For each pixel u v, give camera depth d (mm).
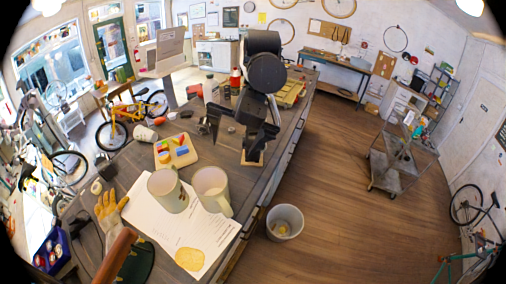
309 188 1495
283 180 1559
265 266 940
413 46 1750
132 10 2370
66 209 289
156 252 313
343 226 1178
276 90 239
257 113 244
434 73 1740
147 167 532
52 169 574
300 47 3031
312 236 1127
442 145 1797
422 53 1701
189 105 889
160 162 530
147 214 393
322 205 1351
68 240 208
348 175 1624
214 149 634
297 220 1057
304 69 1612
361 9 1897
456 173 1239
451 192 1234
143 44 3328
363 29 2151
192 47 4168
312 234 1140
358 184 1528
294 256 1002
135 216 378
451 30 916
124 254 215
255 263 956
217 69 3826
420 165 1748
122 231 230
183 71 4031
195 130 717
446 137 1693
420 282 532
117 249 199
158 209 414
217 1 2918
